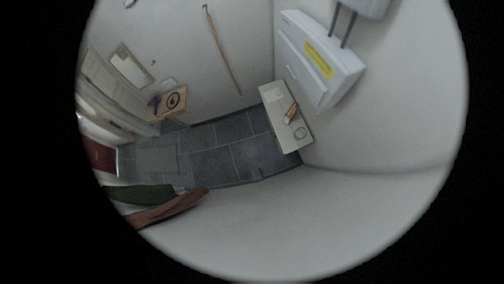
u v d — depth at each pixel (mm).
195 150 1479
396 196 78
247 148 1544
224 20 672
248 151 1519
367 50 230
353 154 374
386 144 209
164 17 437
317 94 350
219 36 755
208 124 1739
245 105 1731
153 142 1436
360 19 210
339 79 259
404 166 128
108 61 275
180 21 524
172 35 563
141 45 453
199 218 263
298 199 381
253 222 252
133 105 1027
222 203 522
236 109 1733
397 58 151
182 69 819
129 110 908
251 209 388
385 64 188
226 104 1521
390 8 117
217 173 1309
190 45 698
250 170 1358
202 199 620
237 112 1795
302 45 378
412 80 123
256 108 1896
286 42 446
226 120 1785
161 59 641
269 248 97
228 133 1666
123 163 872
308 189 457
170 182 1074
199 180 1207
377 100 238
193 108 1306
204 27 646
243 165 1402
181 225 153
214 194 808
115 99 628
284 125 826
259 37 900
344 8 240
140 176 911
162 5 371
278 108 902
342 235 76
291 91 969
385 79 199
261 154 1495
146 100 823
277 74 1233
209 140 1590
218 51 855
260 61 1129
